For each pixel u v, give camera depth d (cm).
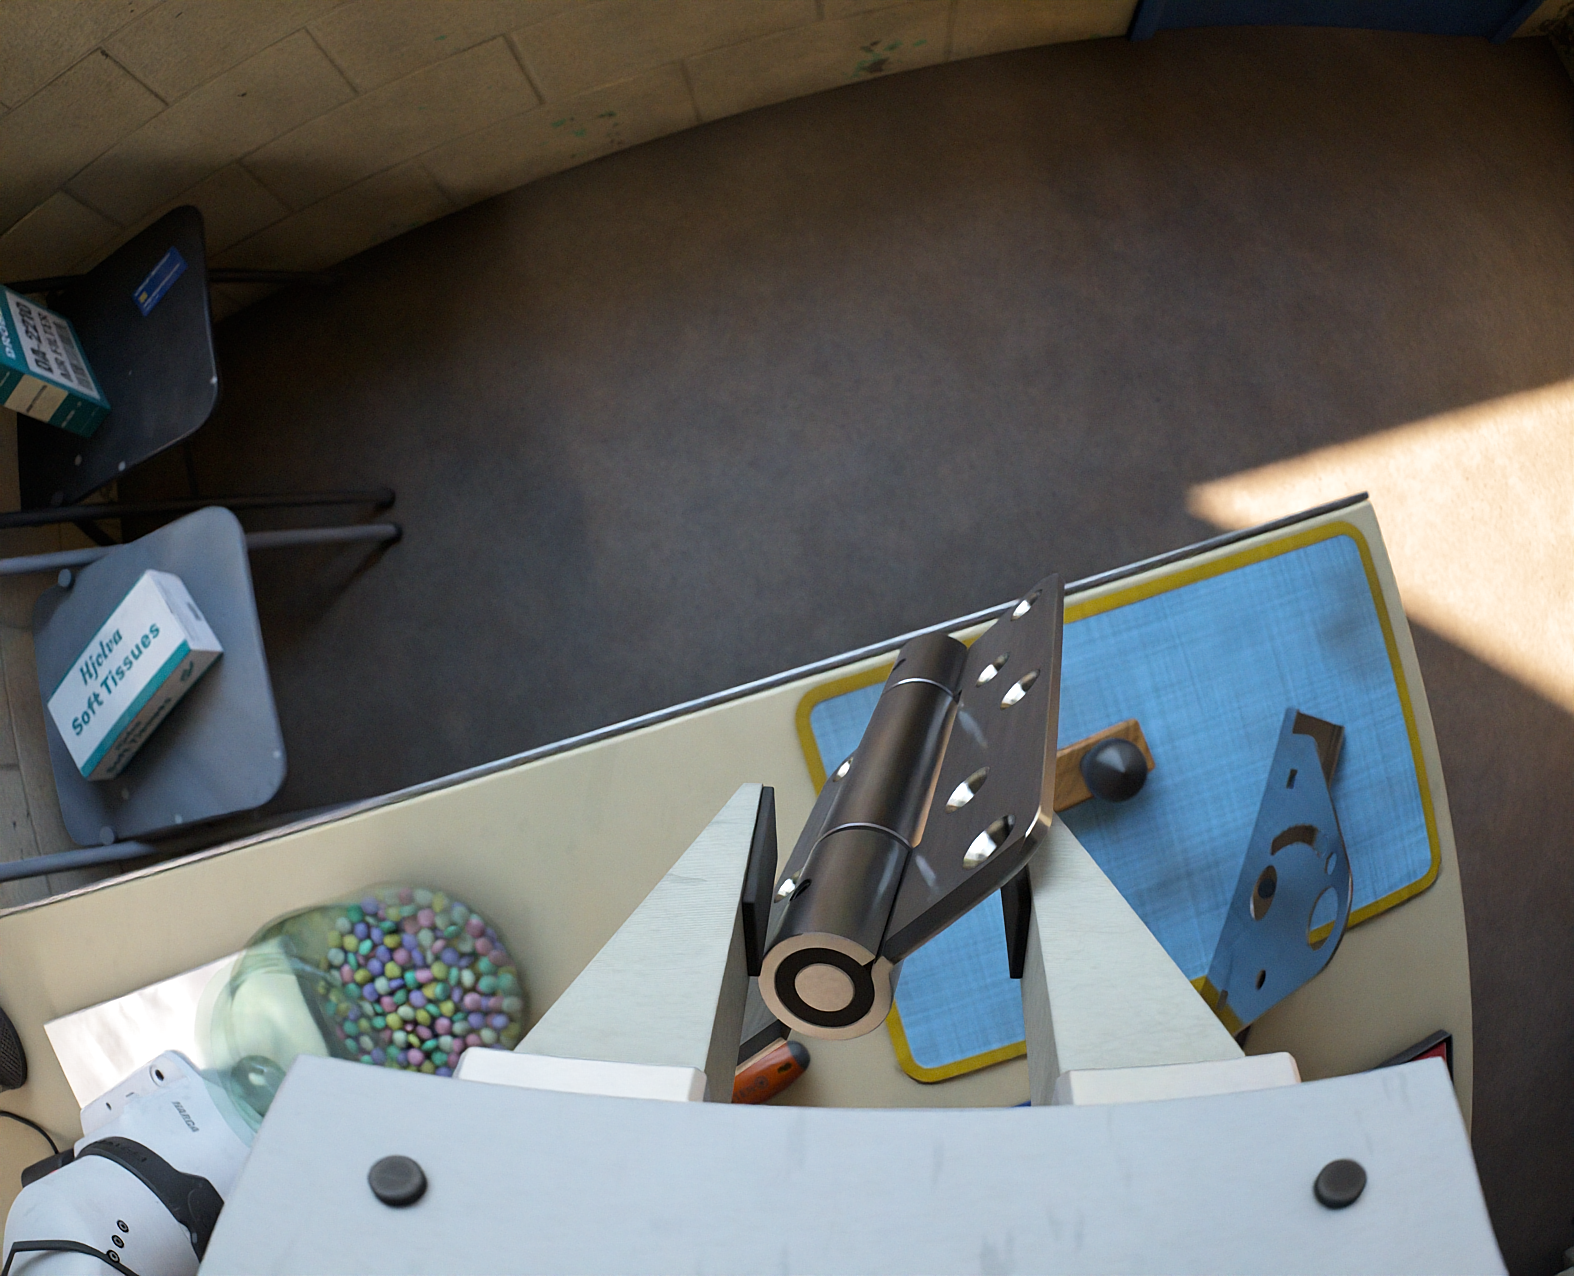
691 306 154.8
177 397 112.2
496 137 141.2
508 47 120.2
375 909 58.2
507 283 157.1
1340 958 55.9
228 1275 7.7
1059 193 152.0
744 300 154.3
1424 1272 6.9
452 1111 10.2
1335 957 55.9
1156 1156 9.2
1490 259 146.2
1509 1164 137.0
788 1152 9.7
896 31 141.7
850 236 153.8
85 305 114.5
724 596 152.3
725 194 155.4
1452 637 144.4
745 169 155.5
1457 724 143.6
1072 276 151.2
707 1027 13.6
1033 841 15.8
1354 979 55.7
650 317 155.2
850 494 151.8
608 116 145.6
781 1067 56.5
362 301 158.7
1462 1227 7.2
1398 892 55.5
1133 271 150.6
